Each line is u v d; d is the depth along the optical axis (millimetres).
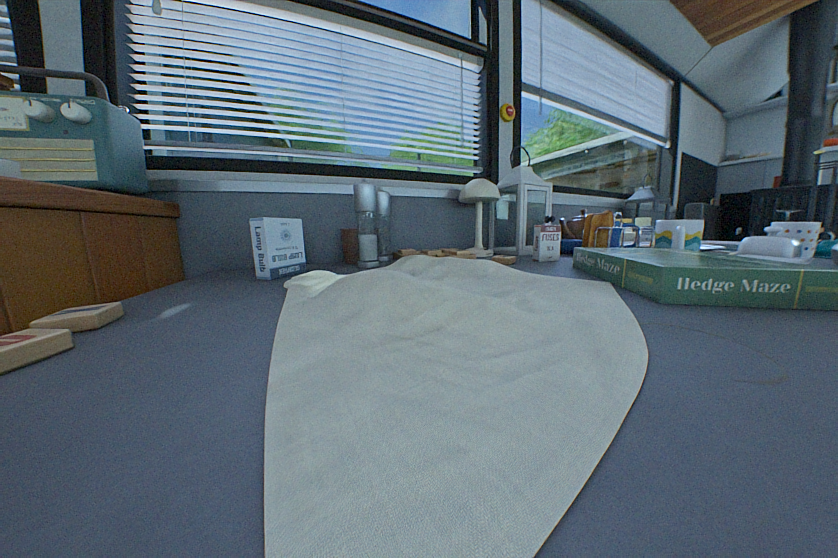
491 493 58
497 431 78
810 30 843
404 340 147
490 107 672
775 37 1005
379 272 207
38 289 198
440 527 51
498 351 131
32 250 194
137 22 376
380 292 189
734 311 177
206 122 448
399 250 570
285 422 83
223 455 69
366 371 115
